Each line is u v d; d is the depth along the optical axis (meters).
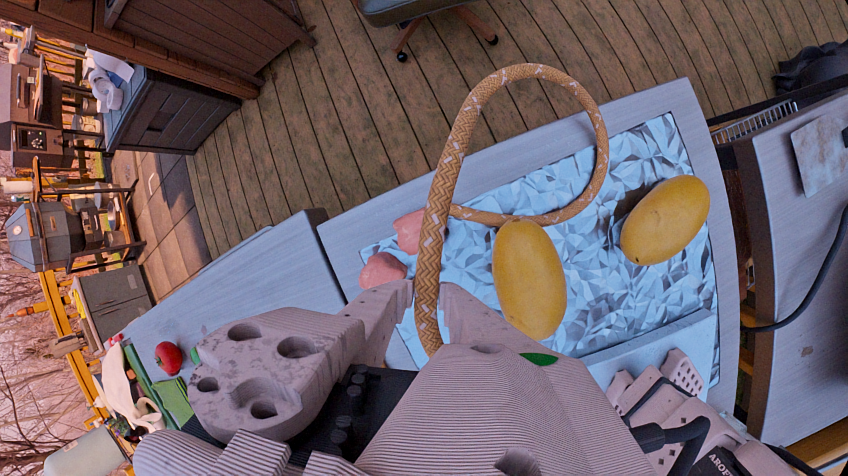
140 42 0.534
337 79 1.128
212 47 0.790
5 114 0.761
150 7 0.468
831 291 0.116
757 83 0.616
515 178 0.187
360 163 1.156
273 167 1.269
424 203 0.205
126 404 0.390
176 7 0.528
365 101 1.116
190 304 0.303
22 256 0.816
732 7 0.580
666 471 0.073
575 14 0.831
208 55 0.816
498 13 0.917
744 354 0.340
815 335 0.125
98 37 0.404
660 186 0.139
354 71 1.104
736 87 0.659
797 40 0.492
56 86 1.108
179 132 1.145
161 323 0.346
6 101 0.760
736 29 0.599
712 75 0.691
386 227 0.214
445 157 0.105
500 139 1.010
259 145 1.277
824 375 0.121
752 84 0.627
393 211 0.211
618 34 0.797
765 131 0.130
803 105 0.469
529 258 0.150
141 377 0.440
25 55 0.780
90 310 1.201
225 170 1.363
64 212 1.080
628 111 0.157
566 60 0.887
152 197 1.650
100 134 1.542
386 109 1.097
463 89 1.012
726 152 0.175
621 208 0.170
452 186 0.102
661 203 0.131
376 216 0.215
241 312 0.271
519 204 0.189
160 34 0.577
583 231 0.180
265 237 0.245
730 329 0.149
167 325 0.339
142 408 0.435
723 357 0.152
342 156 1.172
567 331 0.191
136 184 1.729
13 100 0.797
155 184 1.617
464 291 0.092
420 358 0.223
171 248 1.635
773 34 0.534
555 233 0.185
